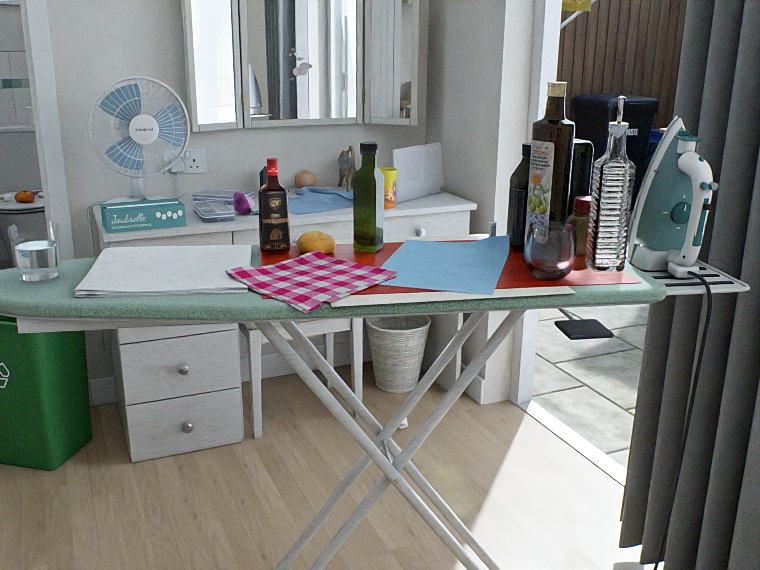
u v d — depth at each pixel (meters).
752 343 1.564
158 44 2.571
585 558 2.021
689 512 1.762
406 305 1.218
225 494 2.290
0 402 2.344
